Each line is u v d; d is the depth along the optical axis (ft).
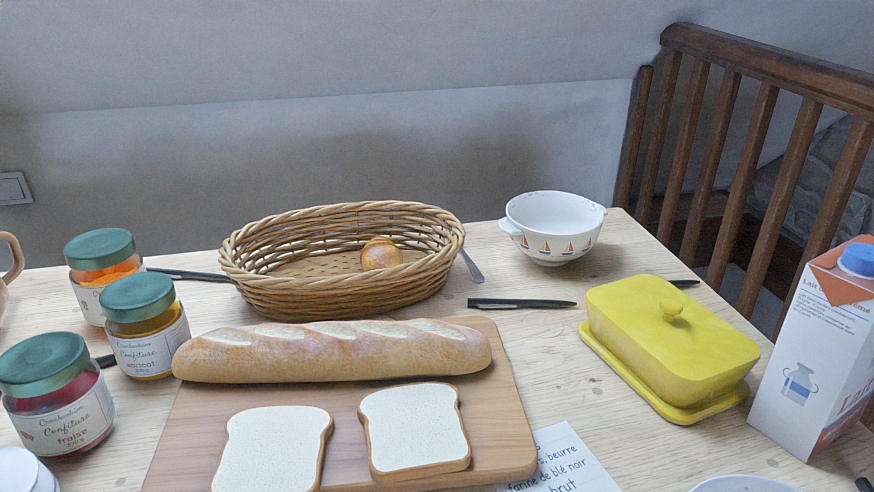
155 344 1.919
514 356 2.123
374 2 3.787
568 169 5.638
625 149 5.667
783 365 1.678
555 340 2.202
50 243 4.879
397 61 4.463
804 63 3.393
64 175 4.631
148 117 4.554
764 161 8.230
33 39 3.615
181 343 2.004
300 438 1.666
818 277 1.523
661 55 5.002
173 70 4.131
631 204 8.785
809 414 1.653
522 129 5.317
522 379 2.019
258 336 1.880
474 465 1.632
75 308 2.375
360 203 2.680
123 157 4.663
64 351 1.664
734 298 9.100
